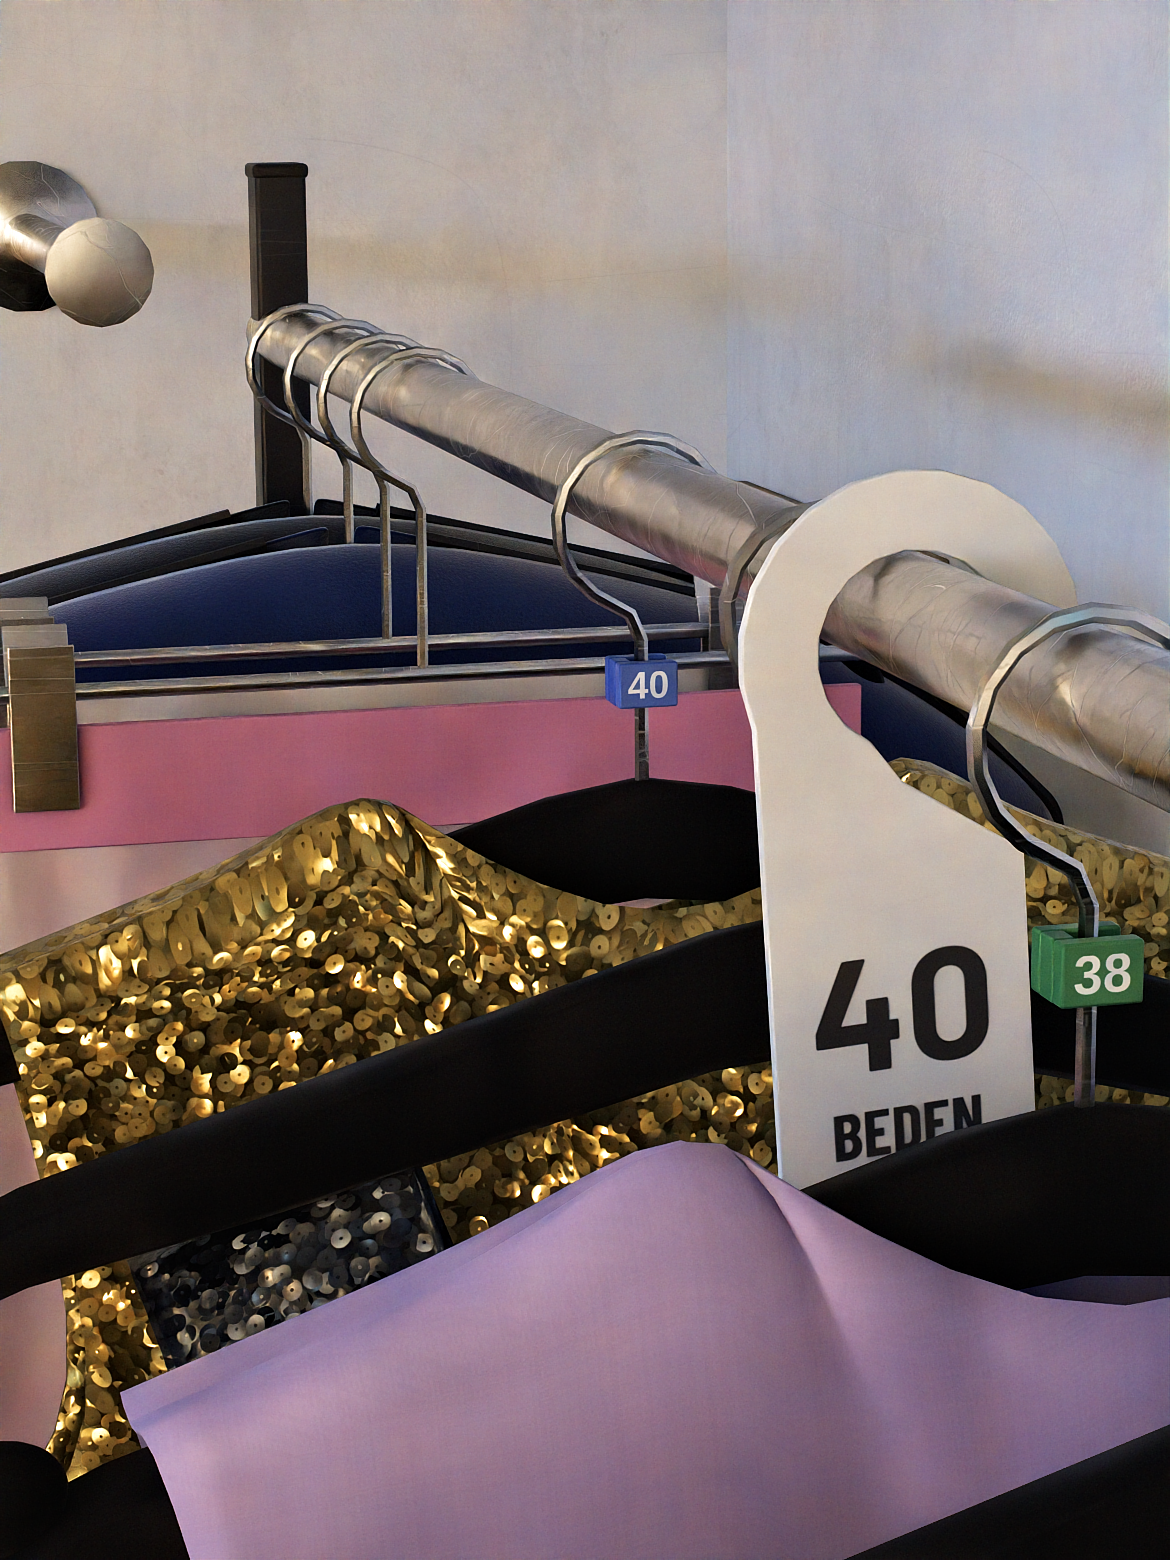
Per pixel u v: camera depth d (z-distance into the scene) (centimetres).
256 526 136.5
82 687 114.5
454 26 186.2
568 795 90.4
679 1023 75.5
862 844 70.5
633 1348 59.6
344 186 186.4
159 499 187.2
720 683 126.4
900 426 166.7
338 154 186.0
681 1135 89.3
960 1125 72.3
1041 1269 62.3
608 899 90.8
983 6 153.0
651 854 90.7
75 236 150.3
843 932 70.8
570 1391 59.4
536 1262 59.4
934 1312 60.5
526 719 118.7
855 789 70.3
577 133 189.1
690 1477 60.0
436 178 187.6
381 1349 58.6
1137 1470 49.1
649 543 84.8
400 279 188.2
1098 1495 48.9
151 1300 74.7
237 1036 87.7
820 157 176.0
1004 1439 60.6
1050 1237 62.1
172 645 126.0
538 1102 75.0
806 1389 60.4
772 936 70.4
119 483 186.5
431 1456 58.8
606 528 89.3
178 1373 59.9
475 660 128.5
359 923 88.3
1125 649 58.7
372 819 88.4
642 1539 59.9
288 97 184.7
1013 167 150.7
